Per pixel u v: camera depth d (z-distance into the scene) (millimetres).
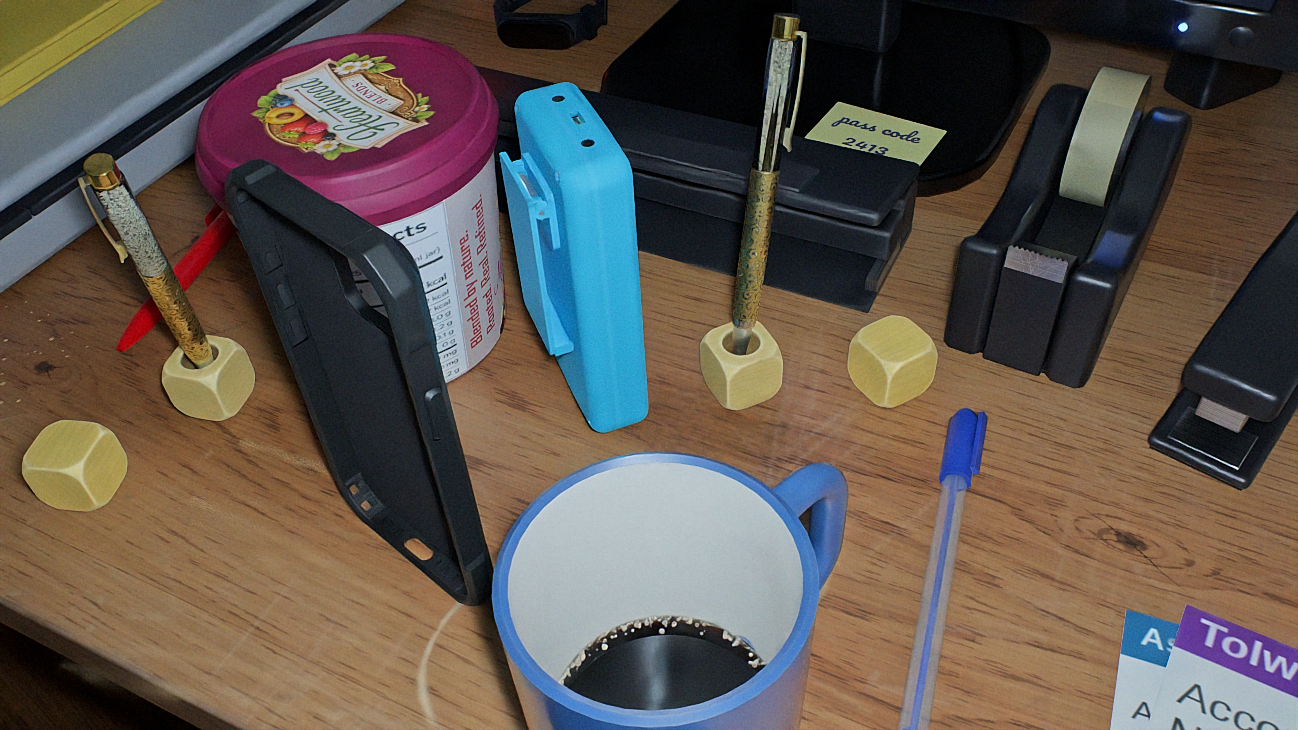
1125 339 462
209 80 592
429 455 320
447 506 336
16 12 591
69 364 486
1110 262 430
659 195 526
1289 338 389
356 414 377
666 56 625
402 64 435
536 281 391
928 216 529
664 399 452
